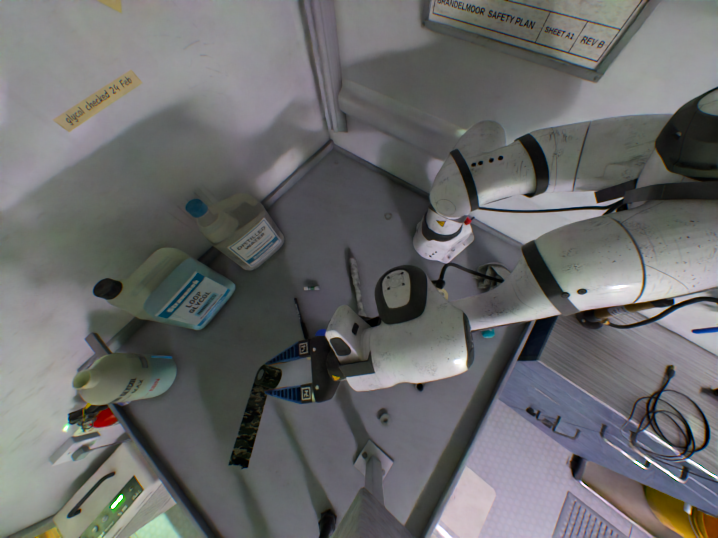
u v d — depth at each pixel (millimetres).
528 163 391
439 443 595
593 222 257
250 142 721
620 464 875
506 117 534
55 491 854
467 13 439
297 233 860
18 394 588
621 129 317
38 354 576
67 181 457
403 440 601
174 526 1212
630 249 226
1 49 331
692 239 209
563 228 275
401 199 900
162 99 503
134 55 436
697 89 348
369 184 936
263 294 773
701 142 218
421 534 530
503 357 667
